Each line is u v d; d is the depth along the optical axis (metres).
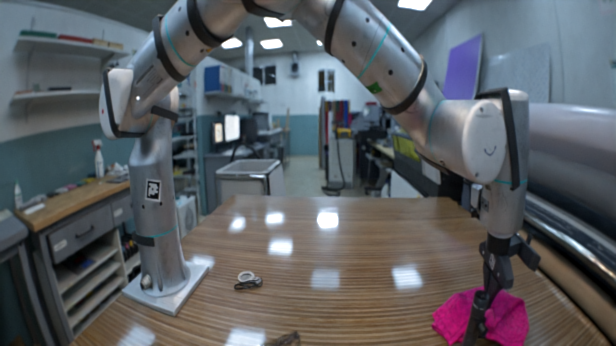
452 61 3.830
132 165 0.450
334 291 0.579
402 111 0.383
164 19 0.328
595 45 0.681
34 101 0.706
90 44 1.072
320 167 7.047
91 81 1.306
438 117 0.364
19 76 0.553
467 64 3.230
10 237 0.322
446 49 4.146
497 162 0.280
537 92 1.660
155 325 0.417
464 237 0.776
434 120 0.376
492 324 0.334
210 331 0.437
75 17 0.994
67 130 1.095
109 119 0.363
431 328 0.424
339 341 0.430
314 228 0.936
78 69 1.139
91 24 1.189
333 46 0.378
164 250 0.501
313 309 0.520
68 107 1.085
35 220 0.537
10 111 0.512
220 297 0.544
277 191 1.945
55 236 0.653
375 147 4.401
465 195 1.298
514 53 2.075
